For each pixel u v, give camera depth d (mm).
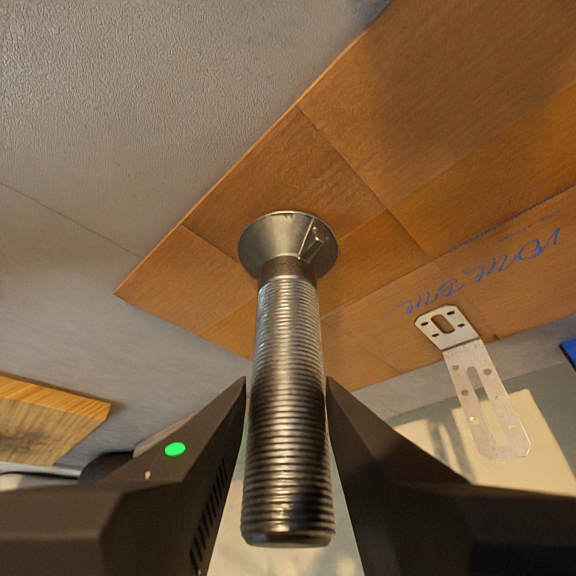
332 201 160
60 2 108
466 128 132
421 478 65
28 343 272
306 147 139
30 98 130
